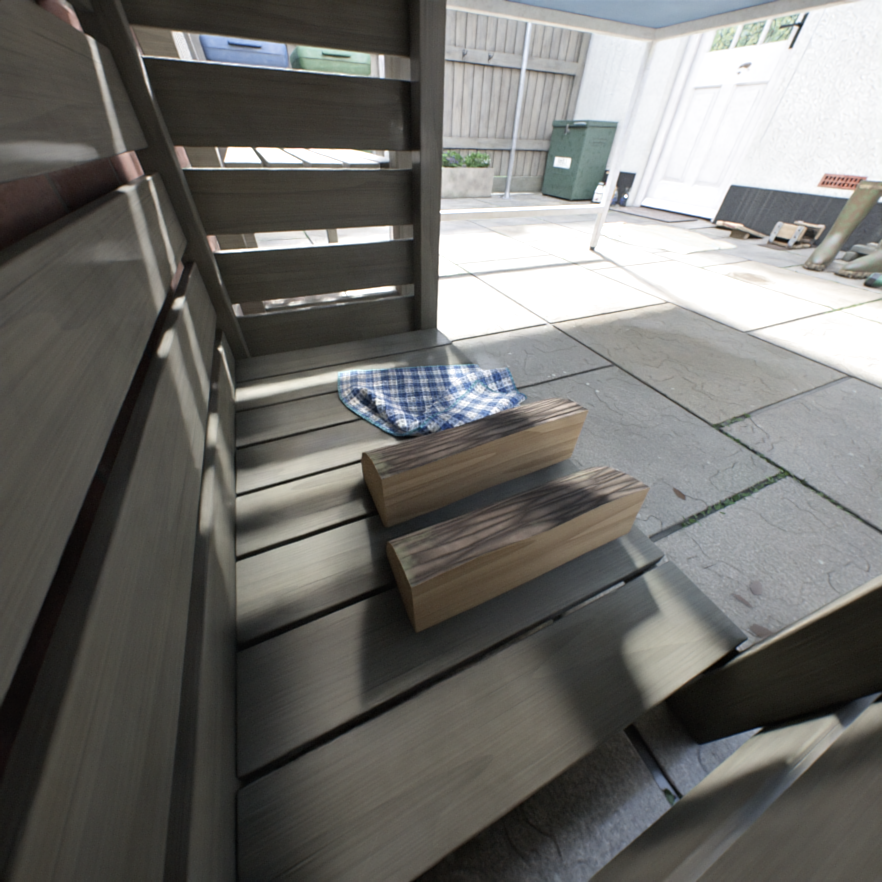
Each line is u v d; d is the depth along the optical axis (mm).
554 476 473
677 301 1388
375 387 619
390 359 703
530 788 246
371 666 299
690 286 1539
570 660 307
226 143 532
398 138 616
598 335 1124
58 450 164
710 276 1665
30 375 159
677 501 613
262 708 275
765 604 480
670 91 2857
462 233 2224
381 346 745
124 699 163
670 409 824
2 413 140
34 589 133
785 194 2324
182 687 234
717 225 2610
